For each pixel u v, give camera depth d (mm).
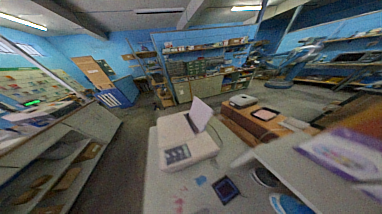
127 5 1646
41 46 2220
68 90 2355
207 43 1888
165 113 2034
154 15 2115
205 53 2022
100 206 767
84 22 1876
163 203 319
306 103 1679
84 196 845
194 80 1927
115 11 1743
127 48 3025
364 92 745
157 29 2915
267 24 3829
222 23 3326
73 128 981
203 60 1881
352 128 232
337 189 138
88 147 1098
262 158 190
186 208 301
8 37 1740
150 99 2993
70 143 1097
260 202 292
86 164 1055
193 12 1838
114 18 1998
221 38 1901
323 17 3127
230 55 2238
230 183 336
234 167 359
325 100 1685
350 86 1981
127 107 2638
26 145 646
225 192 318
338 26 1877
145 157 1123
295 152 192
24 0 1004
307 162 174
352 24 1747
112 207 752
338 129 144
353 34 1749
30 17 1590
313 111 1463
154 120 1839
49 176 738
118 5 1613
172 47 1606
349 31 1797
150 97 3178
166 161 346
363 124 216
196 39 1777
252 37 2083
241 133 642
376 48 1640
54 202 770
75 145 1054
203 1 1494
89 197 833
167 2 1725
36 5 1093
